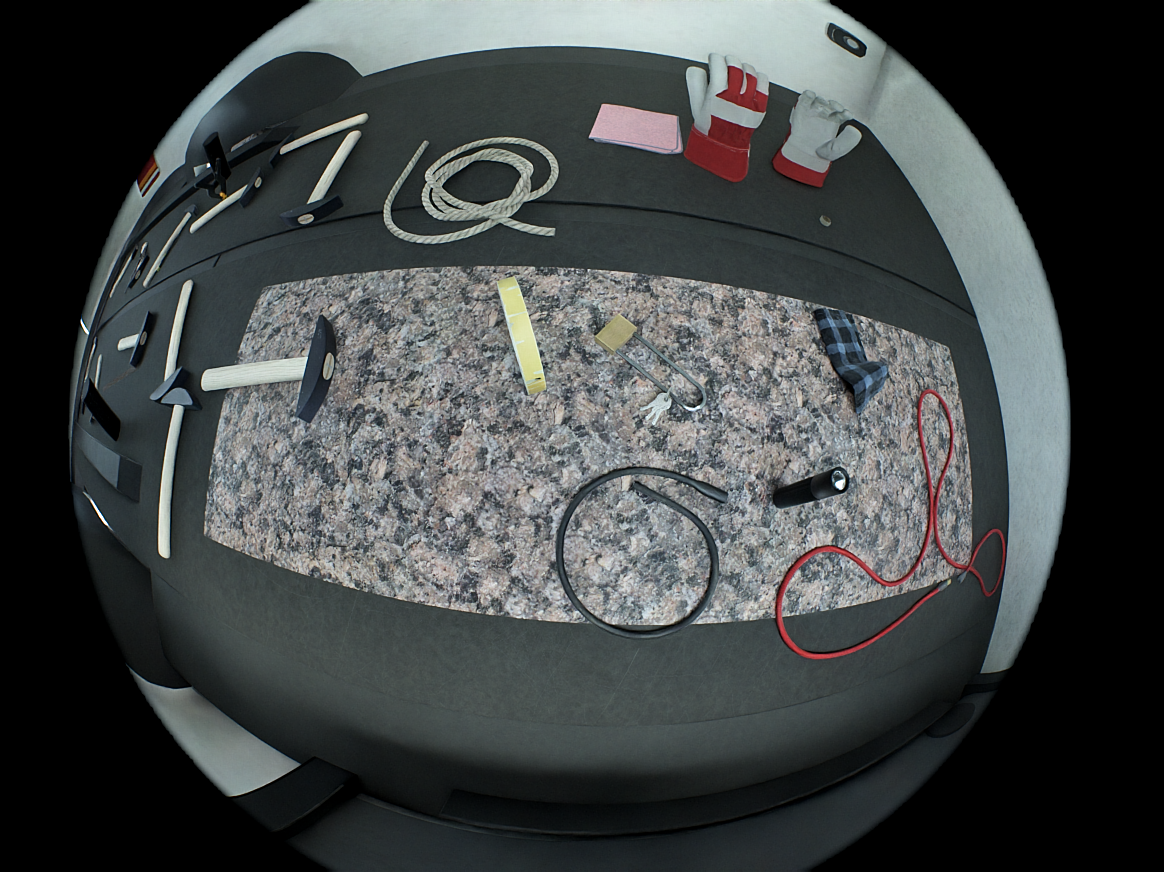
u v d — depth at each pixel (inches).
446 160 22.58
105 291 24.93
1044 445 10.63
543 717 14.15
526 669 14.80
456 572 15.86
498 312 19.10
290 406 17.84
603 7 26.54
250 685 13.68
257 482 16.71
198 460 16.98
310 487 16.72
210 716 13.86
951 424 17.42
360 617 15.19
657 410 17.57
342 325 19.08
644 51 33.25
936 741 7.91
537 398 17.91
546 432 17.49
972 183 13.59
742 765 13.25
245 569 15.44
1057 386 7.57
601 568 15.96
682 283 19.65
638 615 15.41
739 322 19.07
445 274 19.80
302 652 14.46
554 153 22.76
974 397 18.36
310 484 16.76
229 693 13.19
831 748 12.94
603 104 24.37
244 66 16.52
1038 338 10.44
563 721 14.10
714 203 21.57
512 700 14.37
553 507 16.64
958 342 19.62
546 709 14.27
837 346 18.38
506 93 25.80
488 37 31.49
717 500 16.37
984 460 17.01
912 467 16.96
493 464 17.11
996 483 16.48
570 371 18.25
